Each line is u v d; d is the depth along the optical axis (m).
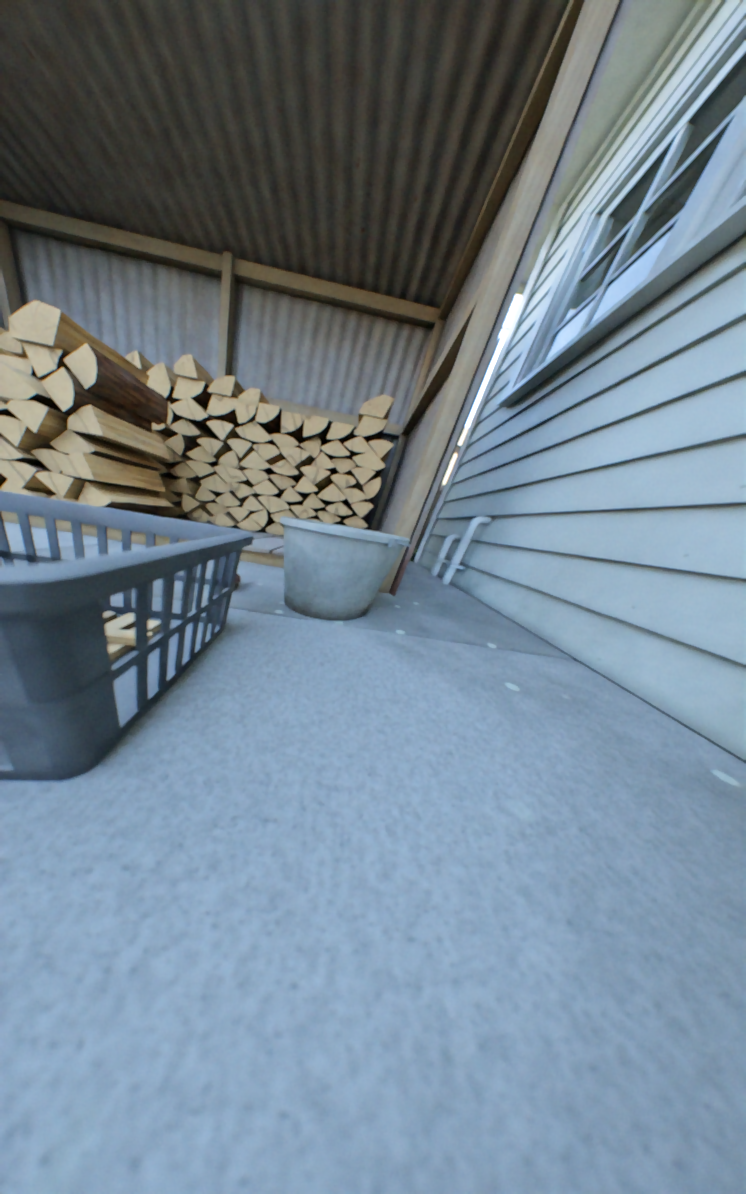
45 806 0.163
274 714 0.269
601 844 0.201
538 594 0.753
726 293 0.501
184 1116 0.089
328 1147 0.088
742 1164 0.097
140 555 0.150
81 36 0.743
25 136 0.965
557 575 0.700
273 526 1.420
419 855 0.173
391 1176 0.086
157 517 0.358
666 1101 0.106
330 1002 0.115
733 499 0.409
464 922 0.146
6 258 1.251
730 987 0.140
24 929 0.119
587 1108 0.102
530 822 0.207
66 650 0.131
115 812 0.167
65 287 1.331
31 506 0.338
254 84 0.771
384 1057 0.105
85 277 1.306
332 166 0.910
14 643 0.115
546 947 0.142
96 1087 0.091
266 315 1.373
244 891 0.143
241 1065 0.098
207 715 0.253
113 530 0.909
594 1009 0.125
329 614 0.533
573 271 1.019
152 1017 0.104
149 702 0.239
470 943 0.139
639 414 0.608
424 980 0.125
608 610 0.545
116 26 0.716
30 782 0.174
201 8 0.673
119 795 0.176
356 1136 0.090
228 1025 0.105
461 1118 0.096
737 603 0.381
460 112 0.758
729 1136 0.102
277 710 0.276
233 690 0.293
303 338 1.412
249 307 1.357
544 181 0.488
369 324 1.377
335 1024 0.110
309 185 0.964
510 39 0.645
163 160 0.968
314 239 1.128
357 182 0.937
